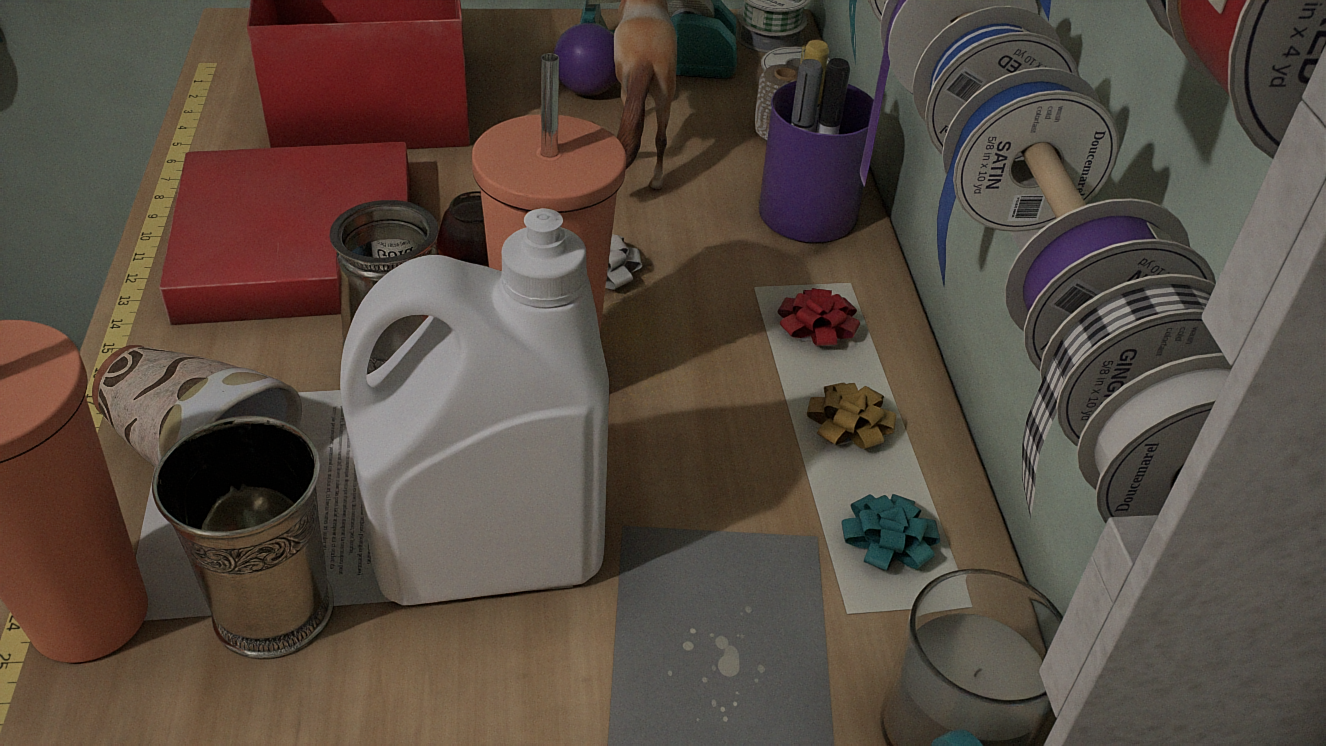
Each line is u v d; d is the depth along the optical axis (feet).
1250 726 1.360
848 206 3.175
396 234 2.624
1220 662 1.263
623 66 3.153
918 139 3.084
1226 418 1.010
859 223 3.298
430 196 3.295
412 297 1.937
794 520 2.542
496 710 2.192
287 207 3.044
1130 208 1.525
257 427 2.161
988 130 1.729
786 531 2.520
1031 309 1.517
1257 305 0.962
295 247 2.932
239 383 2.442
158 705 2.167
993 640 2.136
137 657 2.235
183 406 2.383
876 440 2.657
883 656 2.313
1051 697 1.372
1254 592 1.181
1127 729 1.340
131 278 2.992
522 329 1.993
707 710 2.211
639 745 2.154
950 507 2.588
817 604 2.390
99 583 2.108
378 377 2.208
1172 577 1.152
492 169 2.342
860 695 2.249
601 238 2.440
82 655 2.198
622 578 2.413
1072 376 1.419
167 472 2.078
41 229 5.490
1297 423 1.017
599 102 3.676
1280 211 0.930
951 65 1.841
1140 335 1.382
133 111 5.135
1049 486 2.355
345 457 2.605
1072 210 1.638
